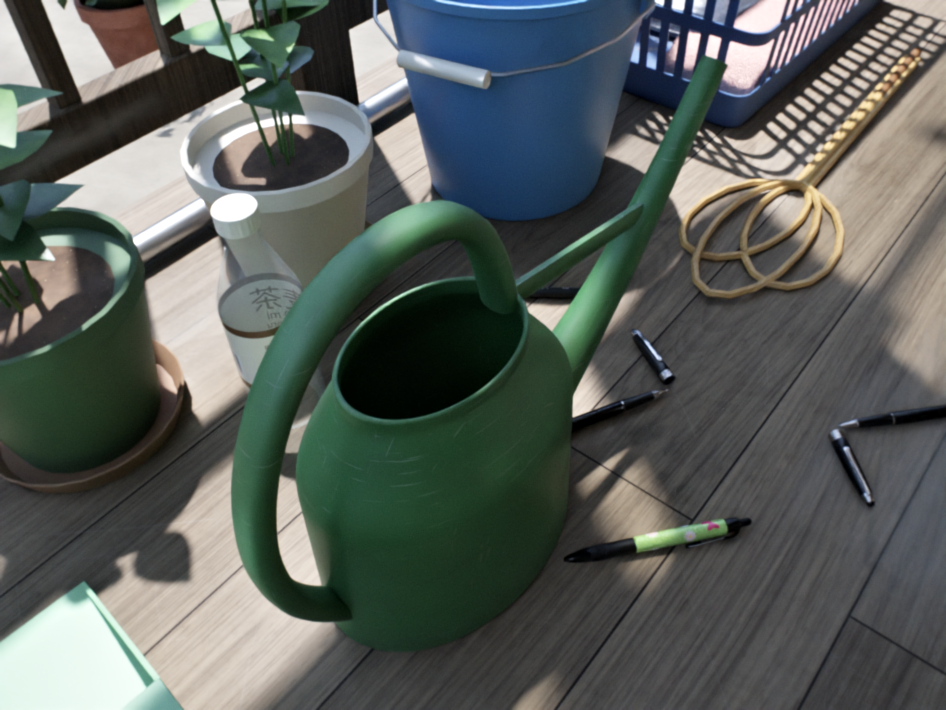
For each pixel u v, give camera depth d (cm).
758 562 59.4
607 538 61.2
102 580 60.3
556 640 55.9
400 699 53.5
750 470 64.9
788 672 53.8
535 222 88.2
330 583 51.7
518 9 67.8
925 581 57.9
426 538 46.3
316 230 72.0
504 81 74.0
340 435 45.3
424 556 47.4
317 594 50.0
